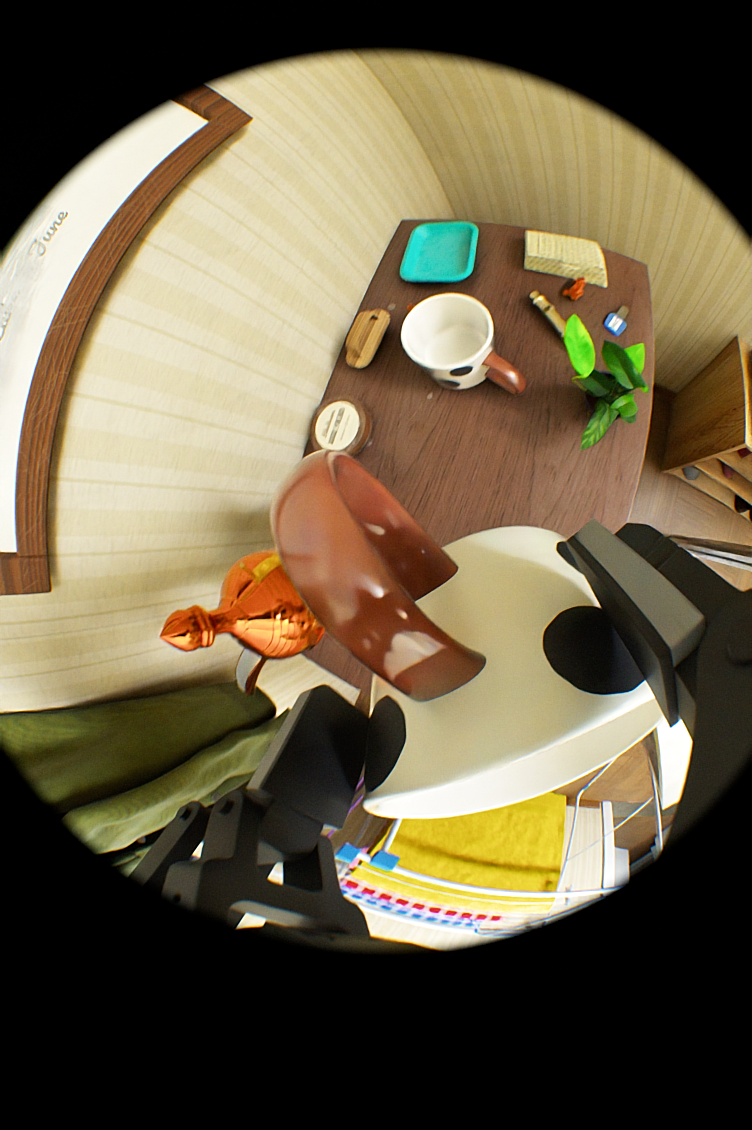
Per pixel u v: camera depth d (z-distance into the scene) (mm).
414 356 289
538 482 305
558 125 120
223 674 404
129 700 222
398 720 54
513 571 71
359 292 389
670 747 210
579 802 739
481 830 413
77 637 176
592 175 203
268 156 152
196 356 234
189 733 220
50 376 105
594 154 147
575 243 245
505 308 317
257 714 309
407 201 365
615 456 269
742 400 301
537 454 305
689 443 606
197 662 348
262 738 271
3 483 91
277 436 372
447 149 289
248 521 376
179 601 304
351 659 385
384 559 81
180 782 150
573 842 482
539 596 61
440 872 279
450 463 343
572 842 484
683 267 260
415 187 359
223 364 265
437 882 205
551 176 263
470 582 74
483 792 75
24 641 111
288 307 301
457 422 341
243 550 382
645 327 240
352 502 74
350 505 74
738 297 178
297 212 234
